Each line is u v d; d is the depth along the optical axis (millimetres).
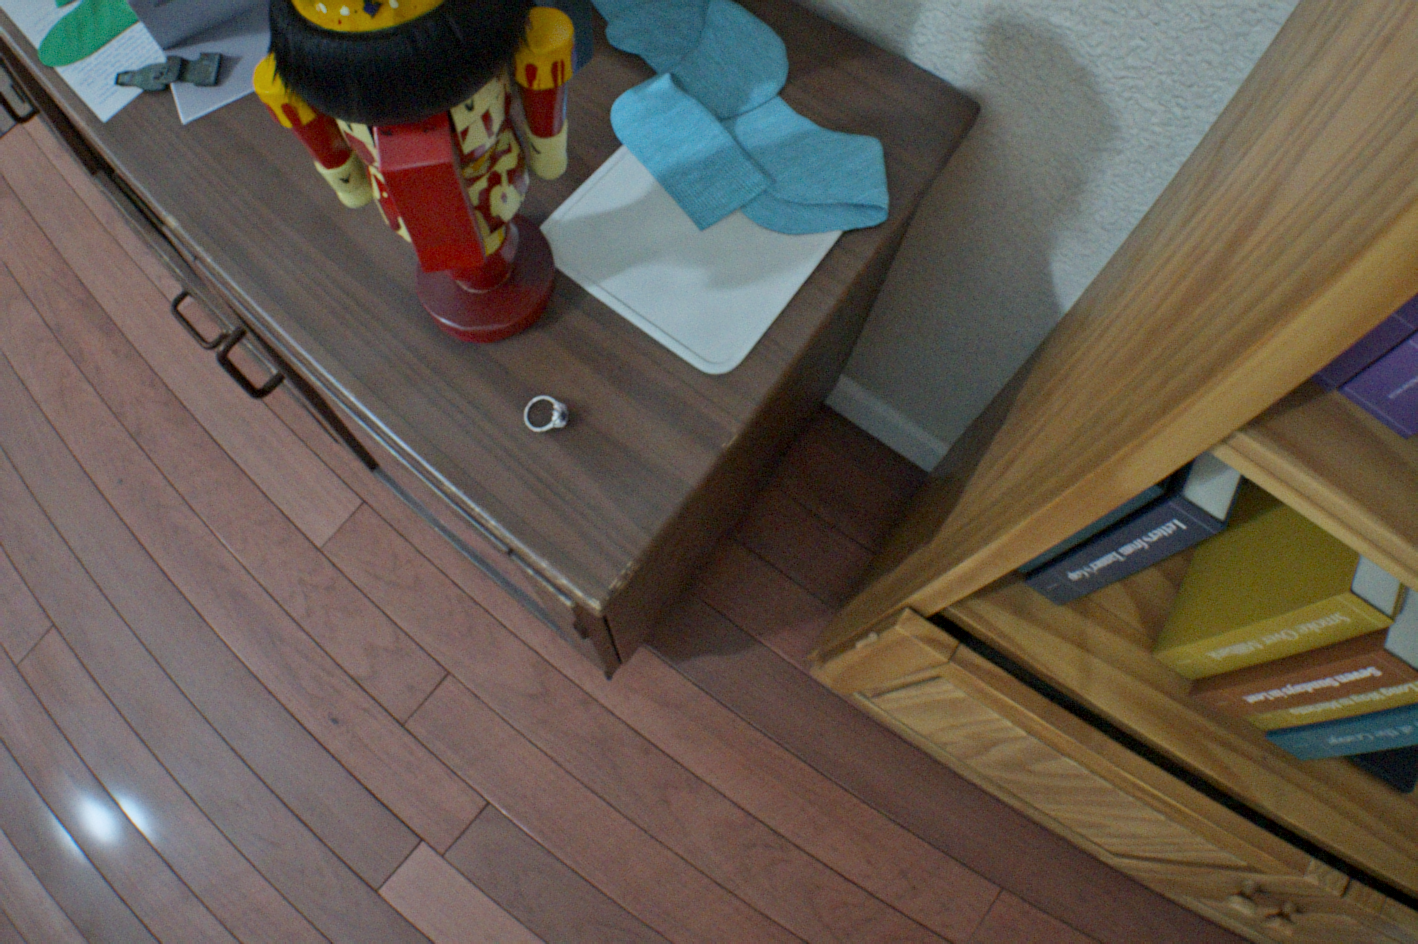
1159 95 523
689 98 555
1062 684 522
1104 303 530
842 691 808
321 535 990
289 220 530
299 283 505
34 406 1046
